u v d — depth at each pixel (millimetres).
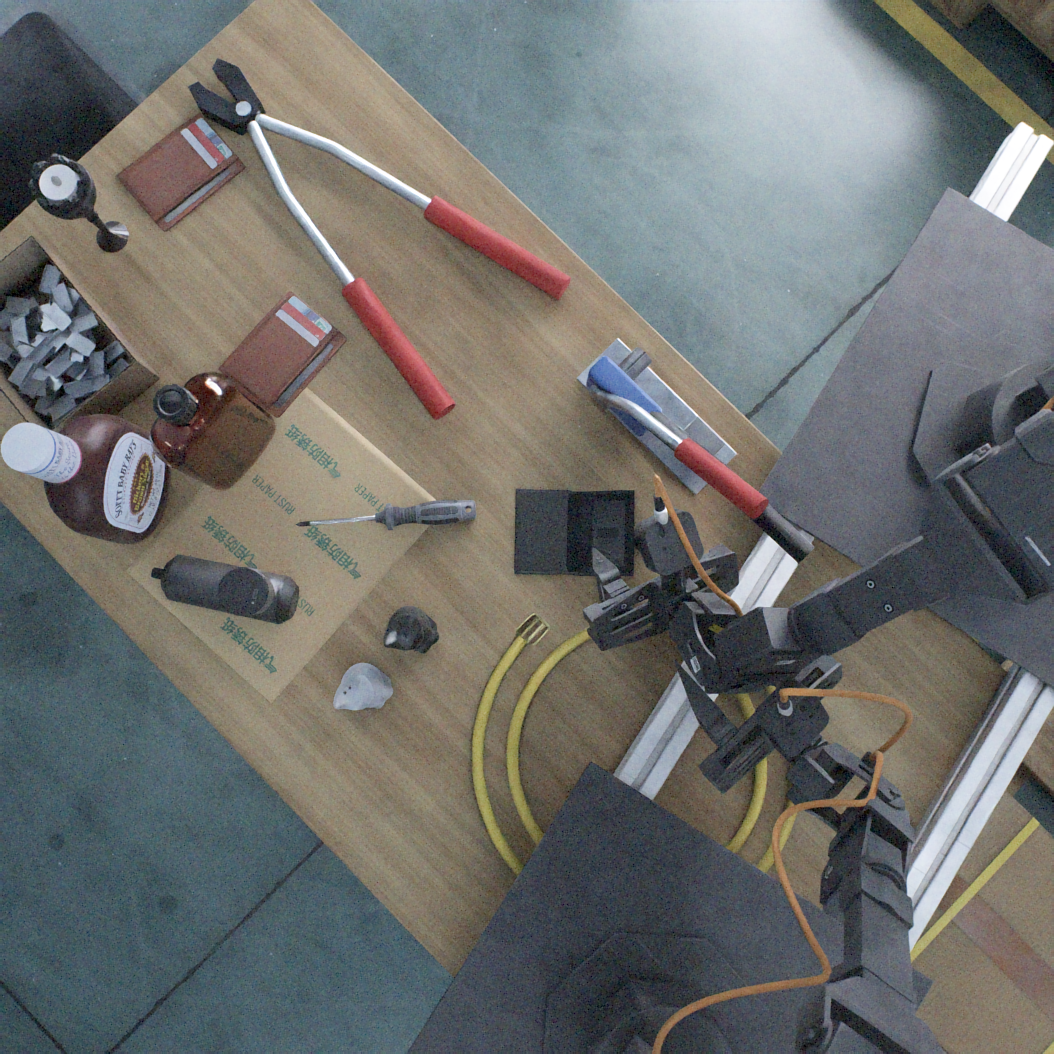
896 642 1092
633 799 1030
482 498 1108
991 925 1425
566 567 1099
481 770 1068
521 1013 1008
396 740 1081
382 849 1070
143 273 1133
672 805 1074
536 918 1018
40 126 1637
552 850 1024
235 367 1114
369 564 1100
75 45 1472
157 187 1134
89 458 942
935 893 1026
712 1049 926
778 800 1075
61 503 955
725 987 1002
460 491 1109
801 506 1060
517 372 1122
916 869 1028
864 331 1080
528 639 1086
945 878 1028
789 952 1014
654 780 1038
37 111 1610
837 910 825
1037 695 1053
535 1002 1009
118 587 1098
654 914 1018
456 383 1121
